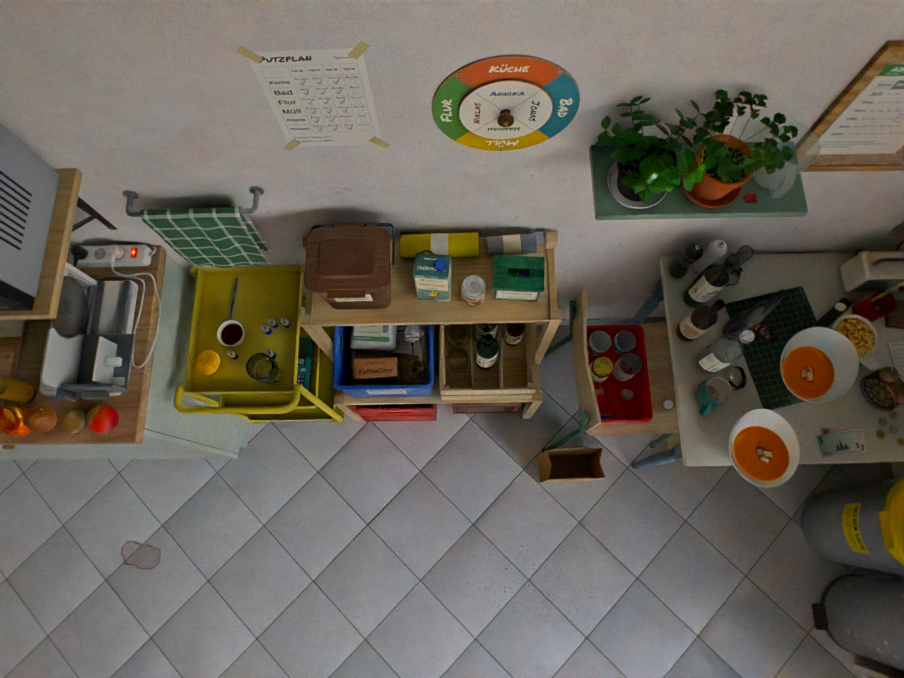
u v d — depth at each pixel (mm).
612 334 2145
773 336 1829
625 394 2087
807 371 1759
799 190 1318
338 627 2349
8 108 1214
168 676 2317
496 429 2546
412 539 2433
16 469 2562
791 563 2359
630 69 1133
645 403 2036
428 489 2486
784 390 1802
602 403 2107
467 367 2186
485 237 1827
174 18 1002
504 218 1710
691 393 1811
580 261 2009
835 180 1519
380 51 1084
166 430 1853
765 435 1728
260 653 2331
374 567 2407
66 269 1650
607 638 2307
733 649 2280
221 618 2371
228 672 2315
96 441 1676
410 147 1373
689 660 2275
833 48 1078
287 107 1231
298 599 2383
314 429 2570
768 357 1832
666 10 997
